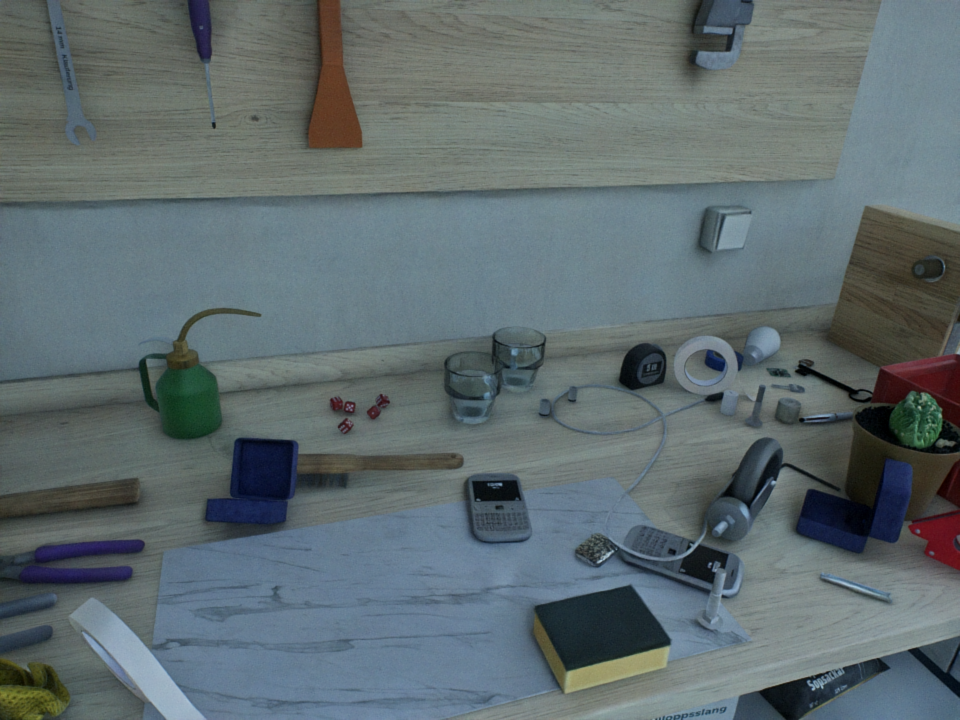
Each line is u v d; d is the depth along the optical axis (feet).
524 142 3.373
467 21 3.063
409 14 2.980
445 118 3.210
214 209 3.166
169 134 2.897
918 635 2.275
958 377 3.252
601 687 2.000
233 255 3.277
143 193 2.961
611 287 3.997
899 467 2.536
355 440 3.145
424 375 3.764
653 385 3.755
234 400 3.439
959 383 3.251
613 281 3.984
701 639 2.164
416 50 3.049
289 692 1.939
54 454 2.963
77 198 2.895
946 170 4.385
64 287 3.115
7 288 3.048
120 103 2.799
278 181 3.104
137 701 1.909
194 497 2.728
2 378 3.200
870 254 4.048
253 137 2.998
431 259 3.587
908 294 3.842
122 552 2.417
